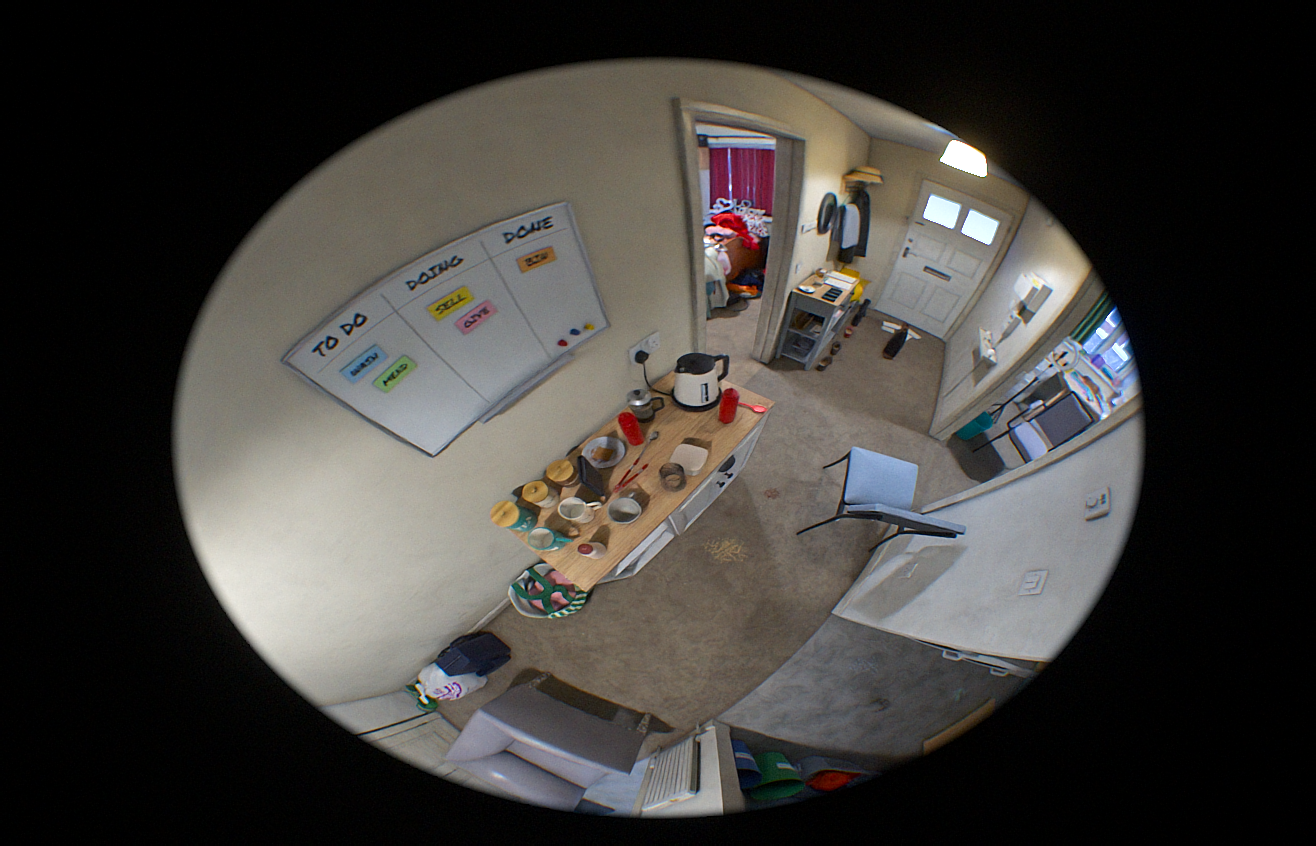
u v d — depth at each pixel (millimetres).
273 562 292
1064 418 989
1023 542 479
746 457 1535
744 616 1379
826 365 2295
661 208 597
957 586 646
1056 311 549
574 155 331
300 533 362
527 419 810
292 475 324
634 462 980
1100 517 212
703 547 1639
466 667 984
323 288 230
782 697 1025
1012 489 680
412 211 247
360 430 429
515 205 365
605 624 1417
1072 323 489
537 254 481
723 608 1421
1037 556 384
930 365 2245
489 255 413
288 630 295
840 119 556
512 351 618
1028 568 390
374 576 598
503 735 570
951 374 1961
